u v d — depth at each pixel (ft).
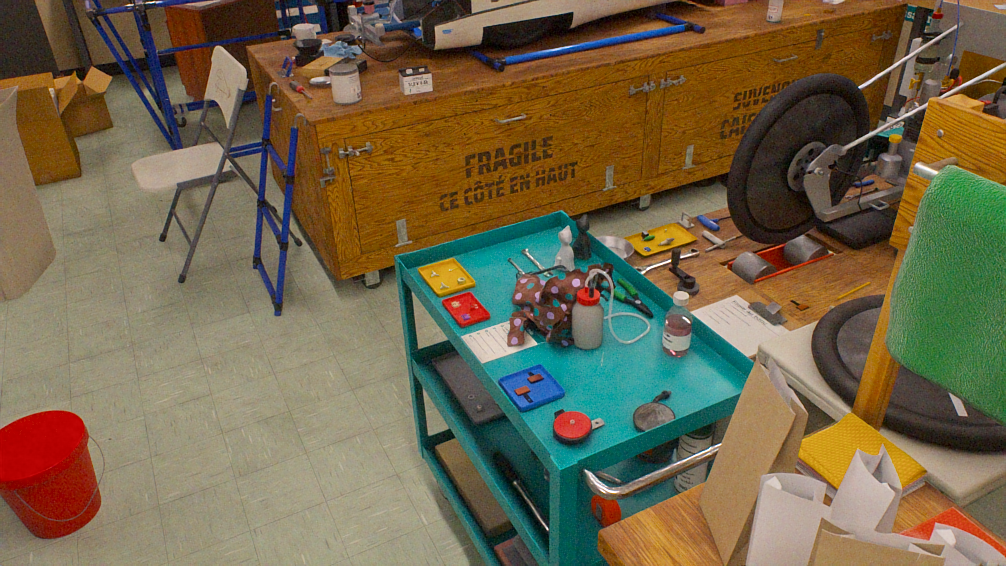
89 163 14.999
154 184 10.570
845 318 5.655
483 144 10.357
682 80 11.319
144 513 7.586
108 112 16.451
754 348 6.184
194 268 11.510
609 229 12.078
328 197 9.691
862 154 7.060
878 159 7.351
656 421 4.616
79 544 7.296
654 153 11.829
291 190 9.588
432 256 6.336
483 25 10.437
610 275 5.390
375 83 10.211
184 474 8.006
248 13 16.789
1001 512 7.241
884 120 15.389
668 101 11.464
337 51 11.409
